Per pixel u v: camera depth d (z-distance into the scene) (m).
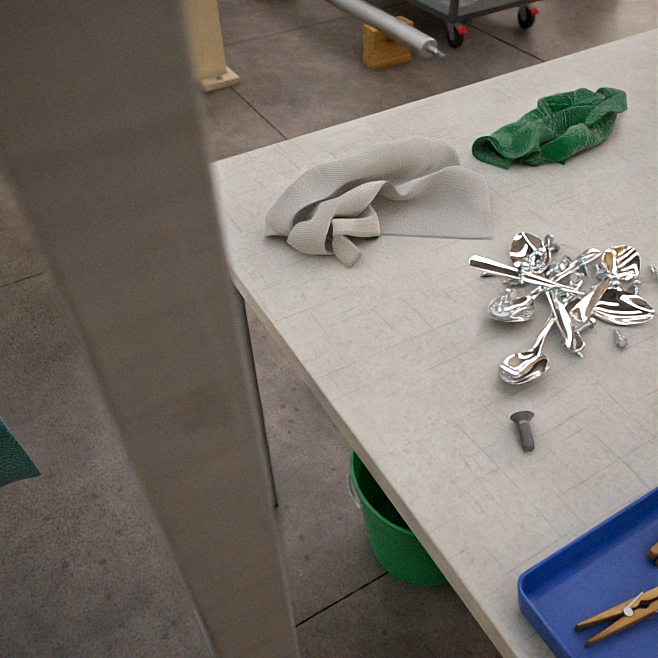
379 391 0.567
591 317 0.625
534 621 0.409
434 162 0.793
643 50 1.062
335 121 2.551
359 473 1.188
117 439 1.494
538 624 0.404
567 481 0.499
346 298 0.654
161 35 0.088
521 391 0.563
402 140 0.761
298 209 0.695
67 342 1.722
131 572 1.268
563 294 0.637
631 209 0.749
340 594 1.226
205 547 0.175
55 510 1.369
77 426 1.524
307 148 0.868
